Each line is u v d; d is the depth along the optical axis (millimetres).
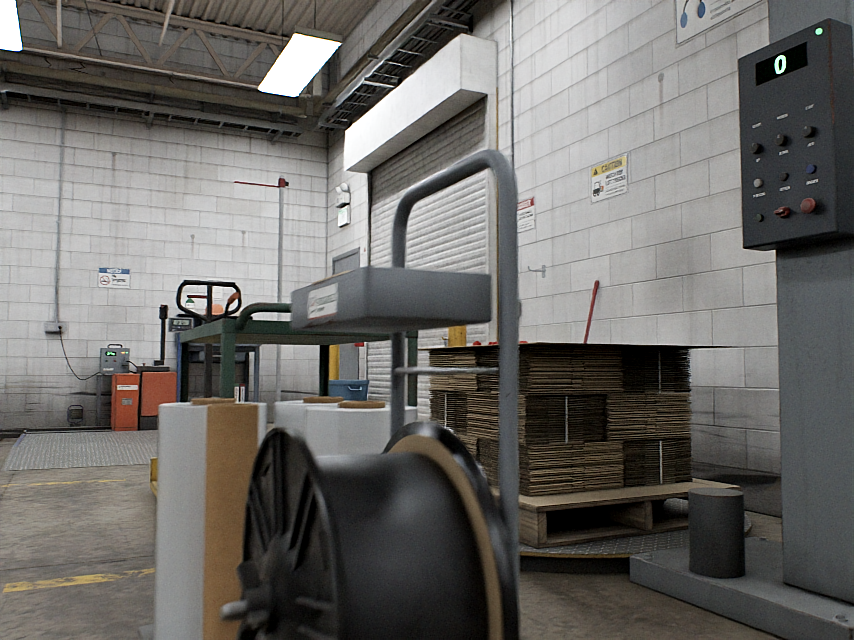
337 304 924
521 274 5514
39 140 8310
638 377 3054
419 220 7104
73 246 8411
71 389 8324
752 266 3635
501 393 895
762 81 2068
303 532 852
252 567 941
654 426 3052
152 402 7487
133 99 8713
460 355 3239
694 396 3950
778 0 2145
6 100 8030
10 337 8081
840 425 1935
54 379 8253
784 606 1890
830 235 1892
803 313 2045
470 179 6217
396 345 1199
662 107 4229
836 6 1977
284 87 8131
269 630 903
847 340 1925
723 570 2139
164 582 1549
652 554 2419
